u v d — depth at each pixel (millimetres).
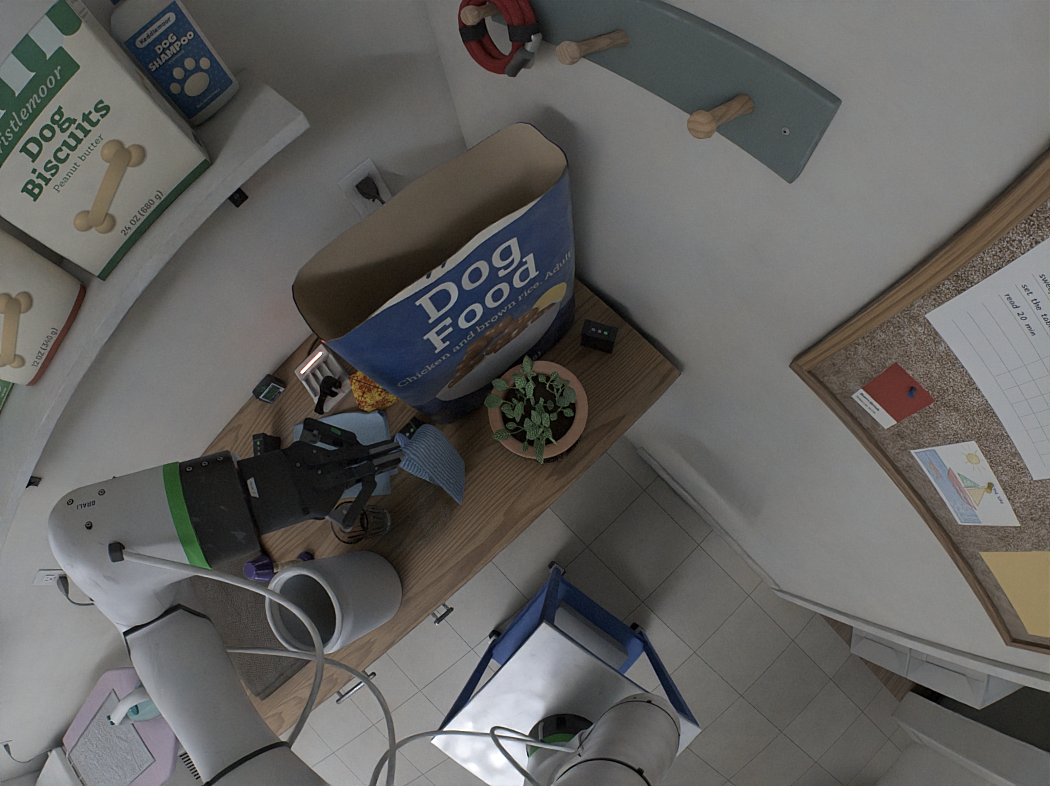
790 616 1376
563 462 722
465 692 924
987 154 142
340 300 471
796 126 243
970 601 402
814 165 272
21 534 416
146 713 582
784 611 1385
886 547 557
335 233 691
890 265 274
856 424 434
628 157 453
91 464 527
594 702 692
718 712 1304
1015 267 164
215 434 788
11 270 187
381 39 457
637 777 284
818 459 587
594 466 1599
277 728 621
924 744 1015
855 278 318
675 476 1435
